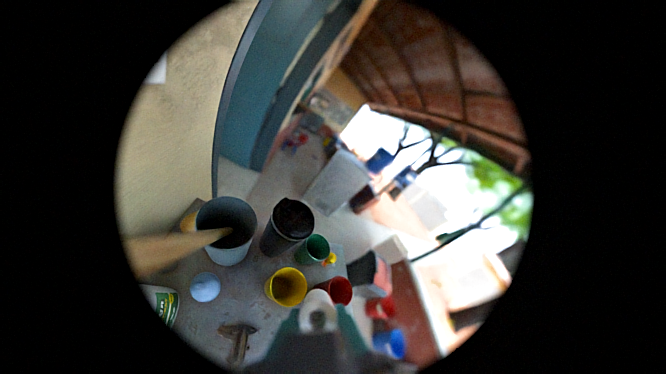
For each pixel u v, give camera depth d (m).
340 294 0.252
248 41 0.126
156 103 0.065
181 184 0.172
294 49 0.655
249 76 0.758
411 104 2.076
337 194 1.477
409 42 0.882
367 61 1.980
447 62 0.722
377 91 2.787
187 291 0.119
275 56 0.679
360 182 1.333
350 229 1.841
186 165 0.170
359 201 2.312
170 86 0.070
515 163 0.615
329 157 3.760
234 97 0.856
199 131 0.167
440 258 4.393
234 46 0.114
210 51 0.086
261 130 1.138
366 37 1.323
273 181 1.565
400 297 0.944
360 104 4.360
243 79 0.766
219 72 0.128
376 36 1.163
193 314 0.101
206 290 0.119
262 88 0.838
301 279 0.212
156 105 0.066
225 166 1.207
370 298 1.092
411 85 1.600
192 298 0.117
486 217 0.629
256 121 1.035
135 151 0.062
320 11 0.458
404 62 1.200
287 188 1.642
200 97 0.126
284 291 0.230
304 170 2.264
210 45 0.080
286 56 0.688
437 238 0.866
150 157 0.086
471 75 0.600
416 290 0.857
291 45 0.632
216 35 0.075
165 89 0.066
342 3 0.427
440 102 1.314
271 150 1.444
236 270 0.206
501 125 0.622
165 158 0.113
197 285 0.096
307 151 3.025
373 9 0.746
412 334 0.623
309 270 0.311
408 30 0.739
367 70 2.315
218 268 0.184
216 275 0.173
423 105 1.633
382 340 0.629
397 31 0.858
